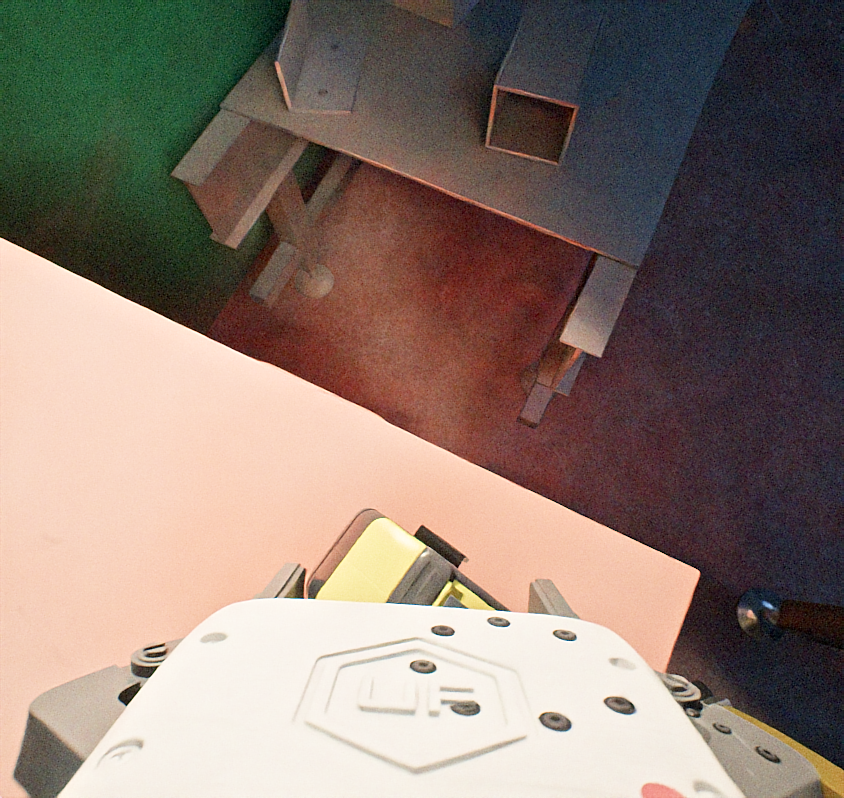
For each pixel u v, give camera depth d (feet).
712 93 3.576
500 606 0.581
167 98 2.084
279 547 0.827
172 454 0.875
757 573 2.641
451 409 2.935
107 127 1.892
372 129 1.860
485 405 2.938
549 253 3.215
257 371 0.915
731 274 3.150
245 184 2.155
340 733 0.253
